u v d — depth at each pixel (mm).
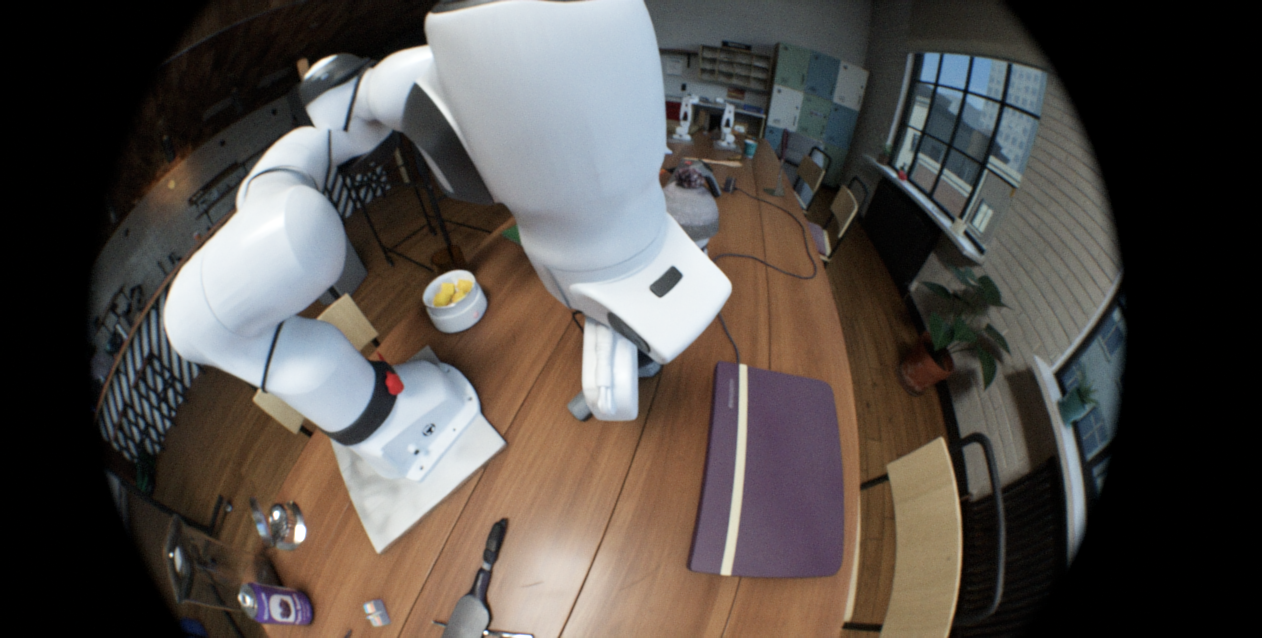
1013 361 537
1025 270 458
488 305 603
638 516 338
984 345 779
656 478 371
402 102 211
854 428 389
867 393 1203
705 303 158
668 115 3304
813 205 2752
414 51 184
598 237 131
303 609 152
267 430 1022
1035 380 362
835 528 271
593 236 130
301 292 155
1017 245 504
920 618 151
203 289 88
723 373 450
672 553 302
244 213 106
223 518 536
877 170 2122
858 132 2474
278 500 278
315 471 336
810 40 2075
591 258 140
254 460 872
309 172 207
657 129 98
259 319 136
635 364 245
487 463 382
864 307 1638
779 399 413
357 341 700
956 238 929
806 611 218
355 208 3089
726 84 3070
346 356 249
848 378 457
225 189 1829
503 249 743
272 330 184
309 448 362
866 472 935
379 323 1608
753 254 717
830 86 2170
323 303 1734
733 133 1742
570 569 292
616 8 53
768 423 388
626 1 54
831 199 2974
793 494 314
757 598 247
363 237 2483
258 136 2113
